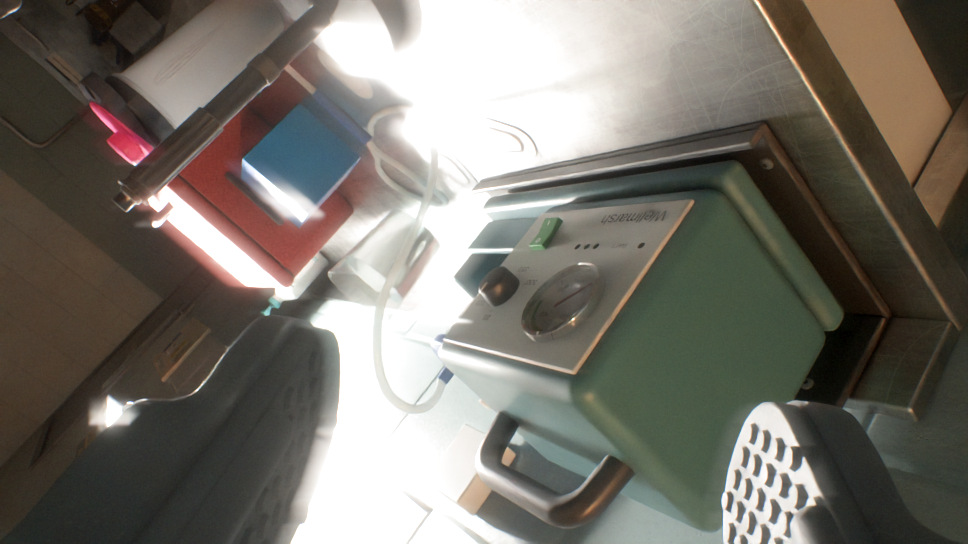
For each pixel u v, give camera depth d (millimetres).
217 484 64
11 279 3968
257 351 84
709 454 448
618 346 412
